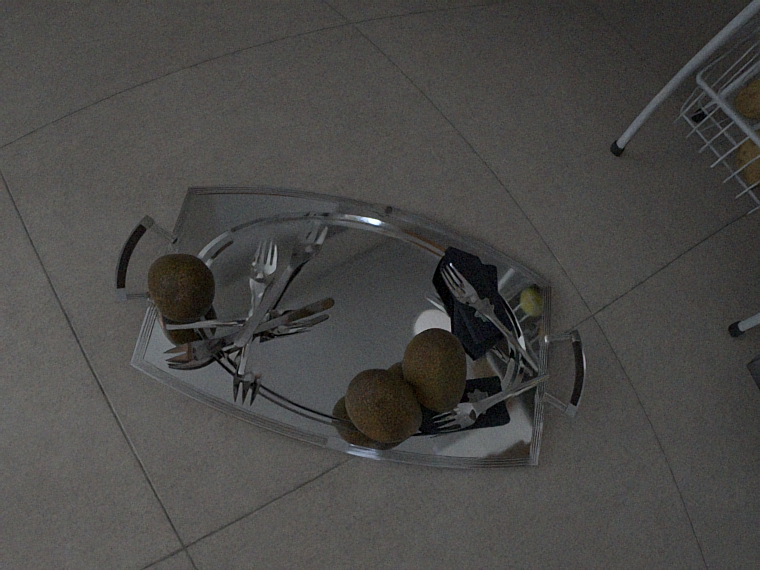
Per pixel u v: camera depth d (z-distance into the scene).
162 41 0.814
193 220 0.728
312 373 0.694
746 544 0.648
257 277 0.708
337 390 0.690
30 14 0.842
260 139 0.767
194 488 0.667
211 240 0.722
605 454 0.677
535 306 0.709
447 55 0.821
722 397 0.697
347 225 0.736
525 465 0.664
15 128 0.775
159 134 0.768
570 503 0.664
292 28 0.824
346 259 0.726
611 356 0.706
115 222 0.737
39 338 0.703
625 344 0.711
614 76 0.839
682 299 0.731
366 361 0.698
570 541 0.654
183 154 0.760
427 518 0.661
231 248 0.728
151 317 0.698
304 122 0.775
